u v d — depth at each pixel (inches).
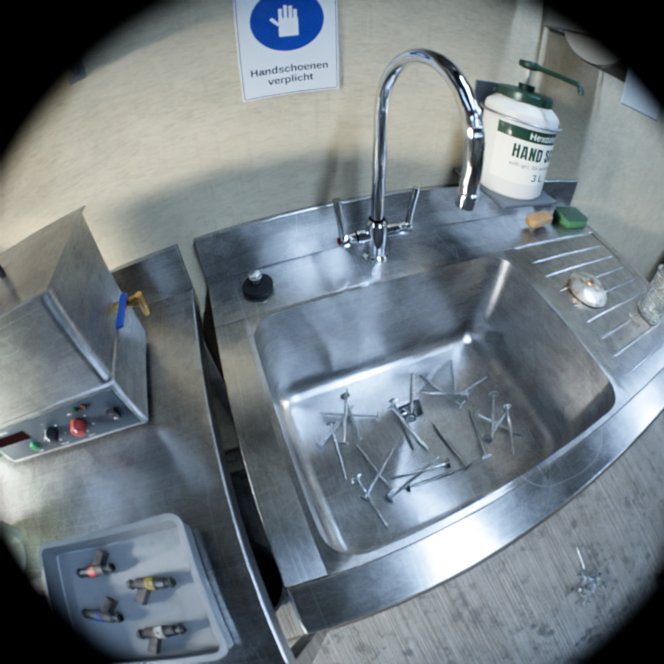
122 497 14.61
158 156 16.46
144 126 14.62
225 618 11.38
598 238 29.69
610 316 22.70
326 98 17.83
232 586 12.43
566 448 16.22
